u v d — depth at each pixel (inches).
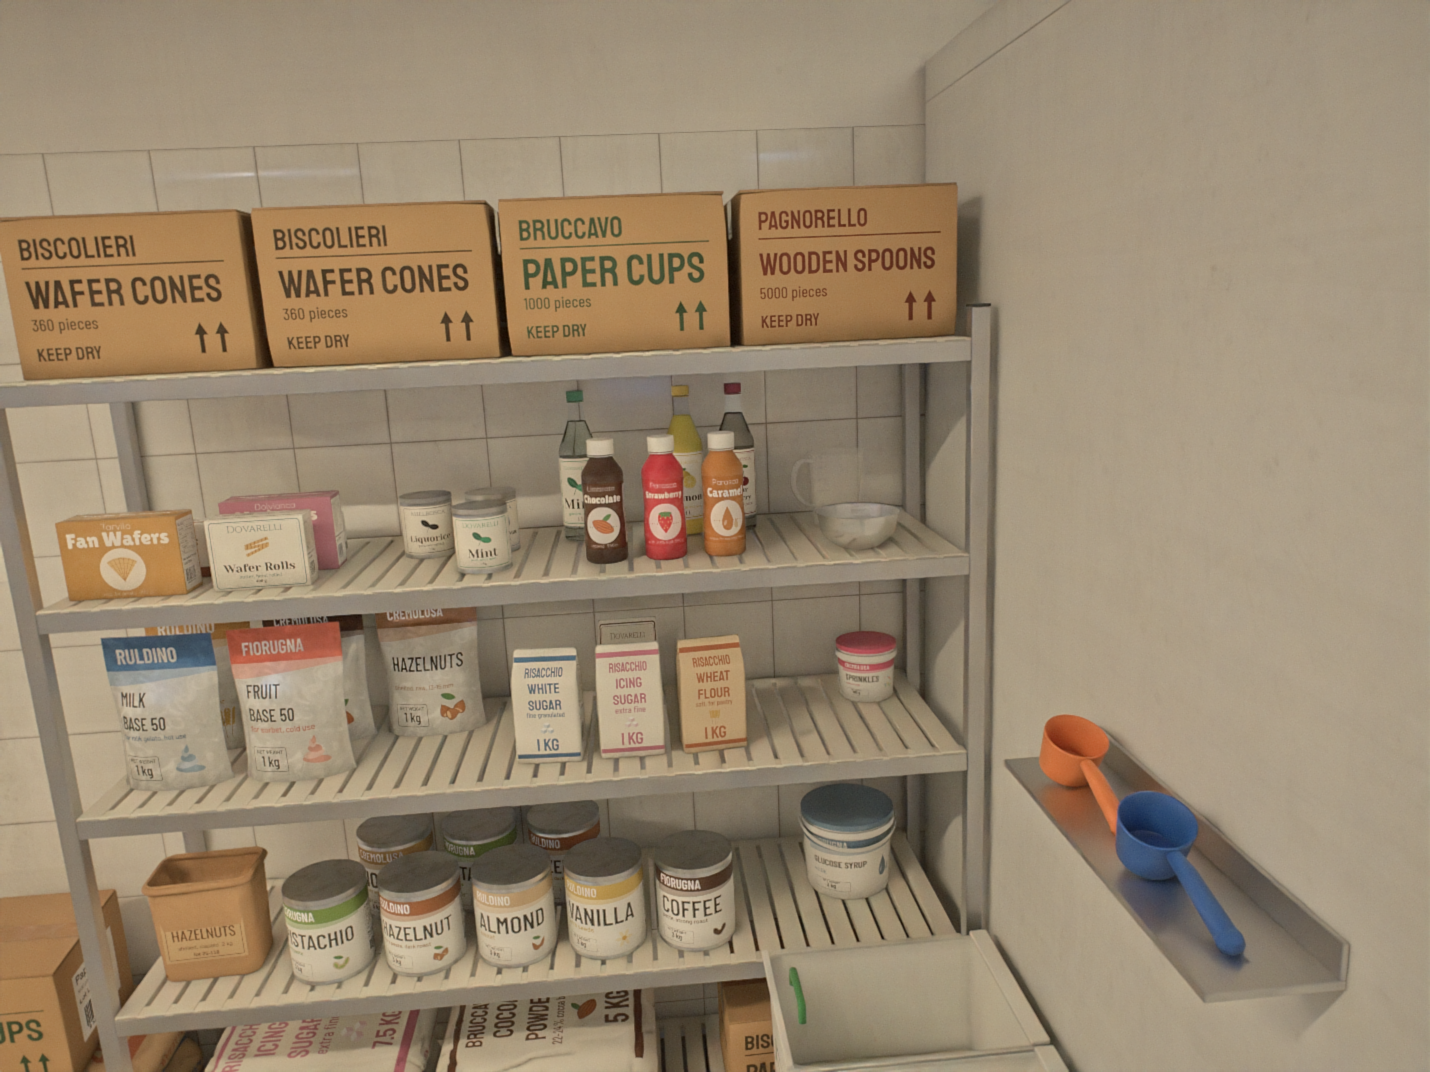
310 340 67.38
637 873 78.52
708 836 81.87
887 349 68.32
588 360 66.87
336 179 80.26
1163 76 46.66
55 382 64.52
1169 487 48.33
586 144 81.23
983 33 68.75
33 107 77.44
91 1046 82.63
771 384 86.48
